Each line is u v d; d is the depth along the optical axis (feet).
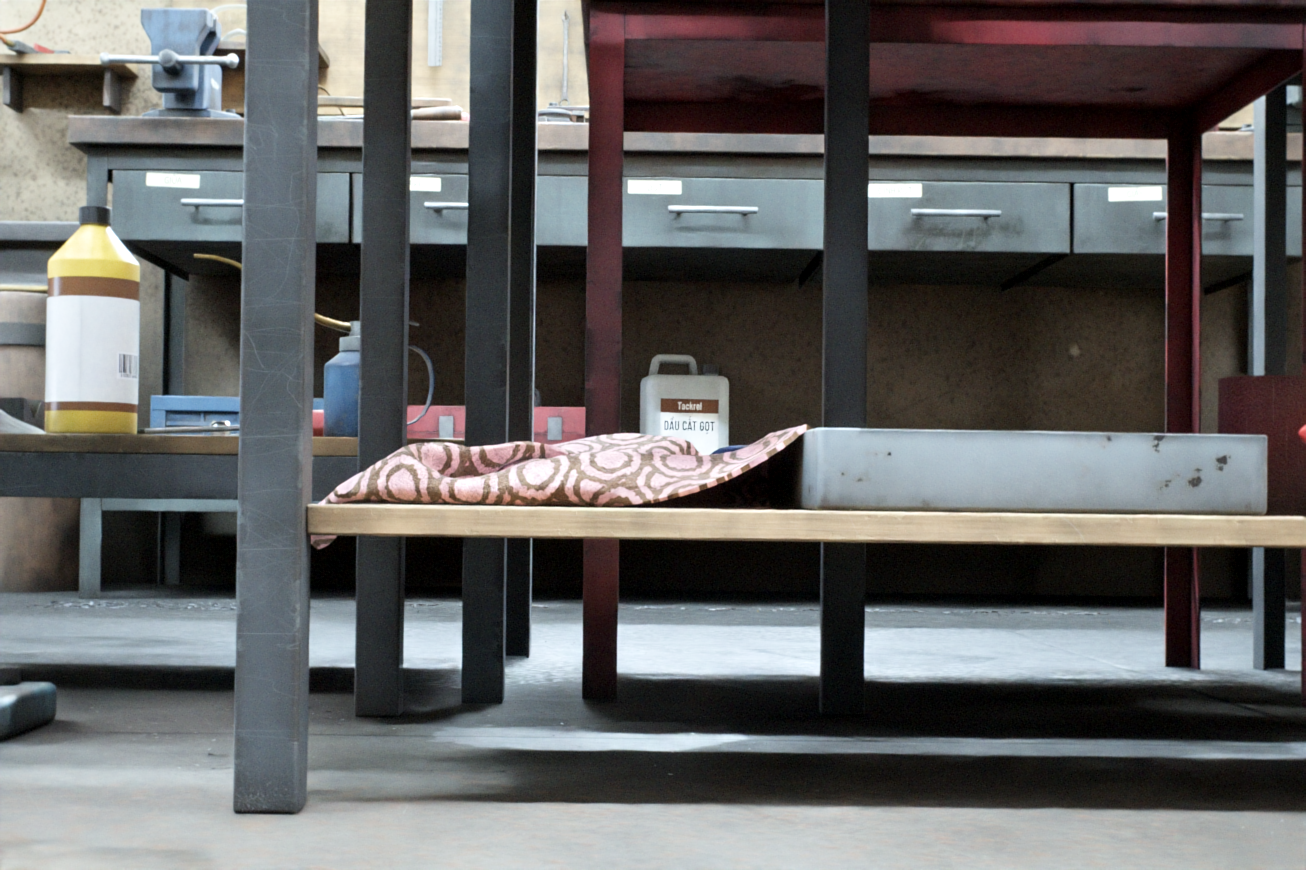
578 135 11.961
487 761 4.681
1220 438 4.103
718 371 13.387
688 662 7.714
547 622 10.193
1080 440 4.080
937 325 14.346
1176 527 3.922
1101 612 11.925
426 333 14.321
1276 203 7.839
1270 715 5.982
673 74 7.323
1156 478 4.090
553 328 14.328
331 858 3.385
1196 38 6.281
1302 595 6.235
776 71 7.250
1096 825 3.847
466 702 6.029
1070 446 4.078
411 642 8.613
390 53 5.653
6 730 4.937
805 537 3.917
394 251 5.637
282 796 3.848
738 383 14.325
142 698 6.050
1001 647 8.782
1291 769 4.727
